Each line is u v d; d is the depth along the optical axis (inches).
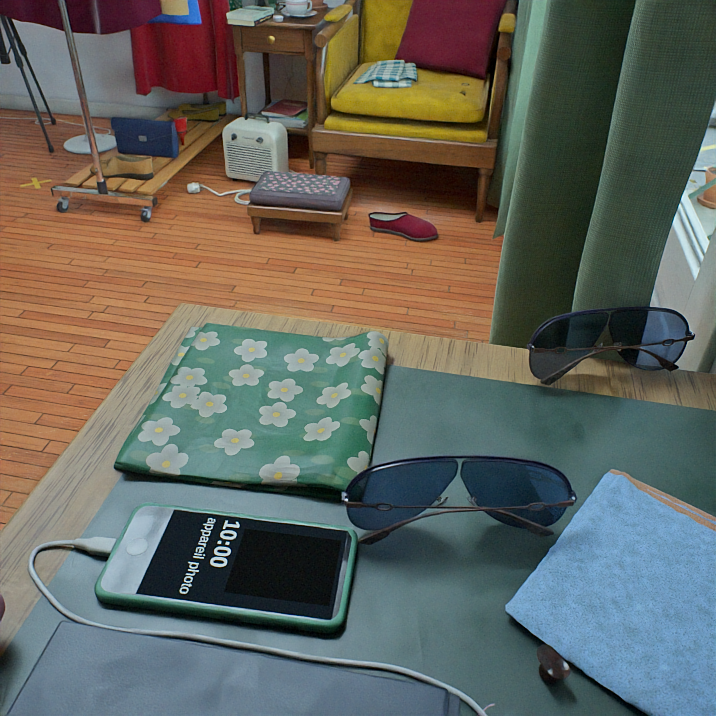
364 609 15.70
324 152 98.28
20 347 73.17
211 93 129.28
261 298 82.20
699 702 13.70
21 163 115.49
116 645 13.92
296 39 104.04
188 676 13.43
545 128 22.83
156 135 105.96
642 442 20.40
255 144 105.71
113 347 73.51
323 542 16.79
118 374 69.76
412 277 87.02
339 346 23.21
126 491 18.43
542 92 22.24
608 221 21.37
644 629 15.07
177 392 21.10
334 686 13.33
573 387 22.48
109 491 18.43
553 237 25.24
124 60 129.00
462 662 14.71
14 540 17.07
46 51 131.11
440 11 101.55
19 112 137.54
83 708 12.89
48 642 13.96
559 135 22.91
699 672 14.29
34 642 14.88
